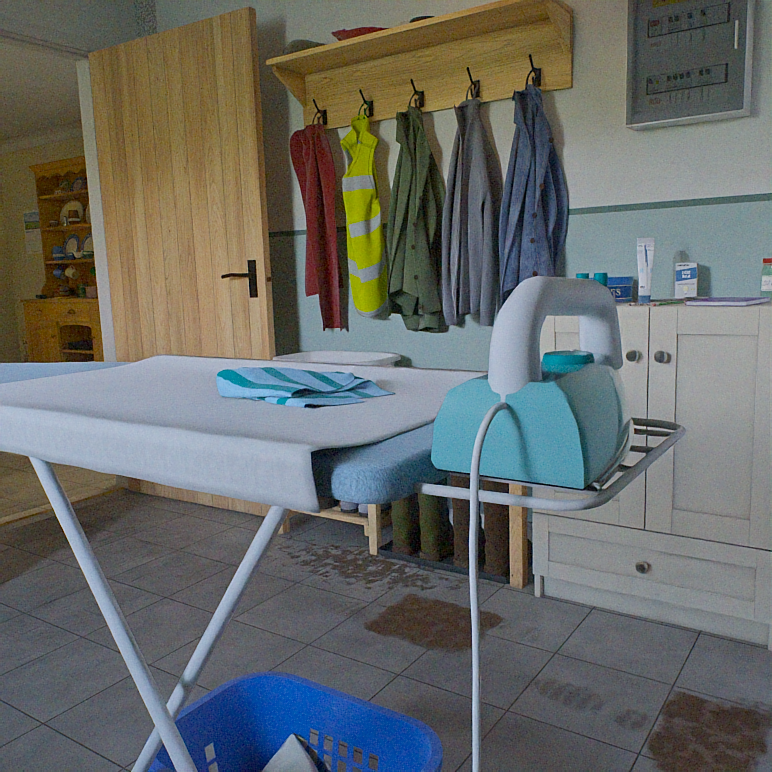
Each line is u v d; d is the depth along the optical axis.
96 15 3.282
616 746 1.561
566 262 2.463
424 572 2.495
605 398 0.542
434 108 2.631
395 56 2.687
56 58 4.580
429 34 2.474
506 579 2.369
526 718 1.668
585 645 1.980
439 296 2.755
